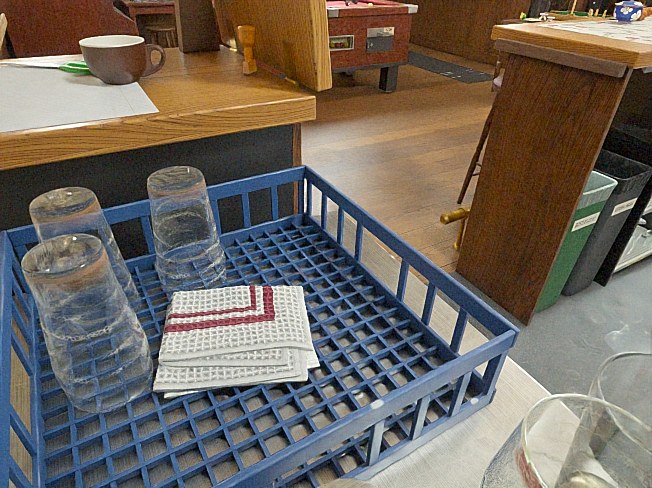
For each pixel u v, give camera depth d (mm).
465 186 2571
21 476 311
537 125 1510
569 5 9634
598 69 1246
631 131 1743
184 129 664
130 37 793
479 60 6141
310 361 464
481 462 389
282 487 357
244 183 619
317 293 557
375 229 534
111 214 543
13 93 712
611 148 1827
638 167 1727
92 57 723
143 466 368
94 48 713
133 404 424
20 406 424
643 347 1709
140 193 700
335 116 3980
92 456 385
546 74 1433
